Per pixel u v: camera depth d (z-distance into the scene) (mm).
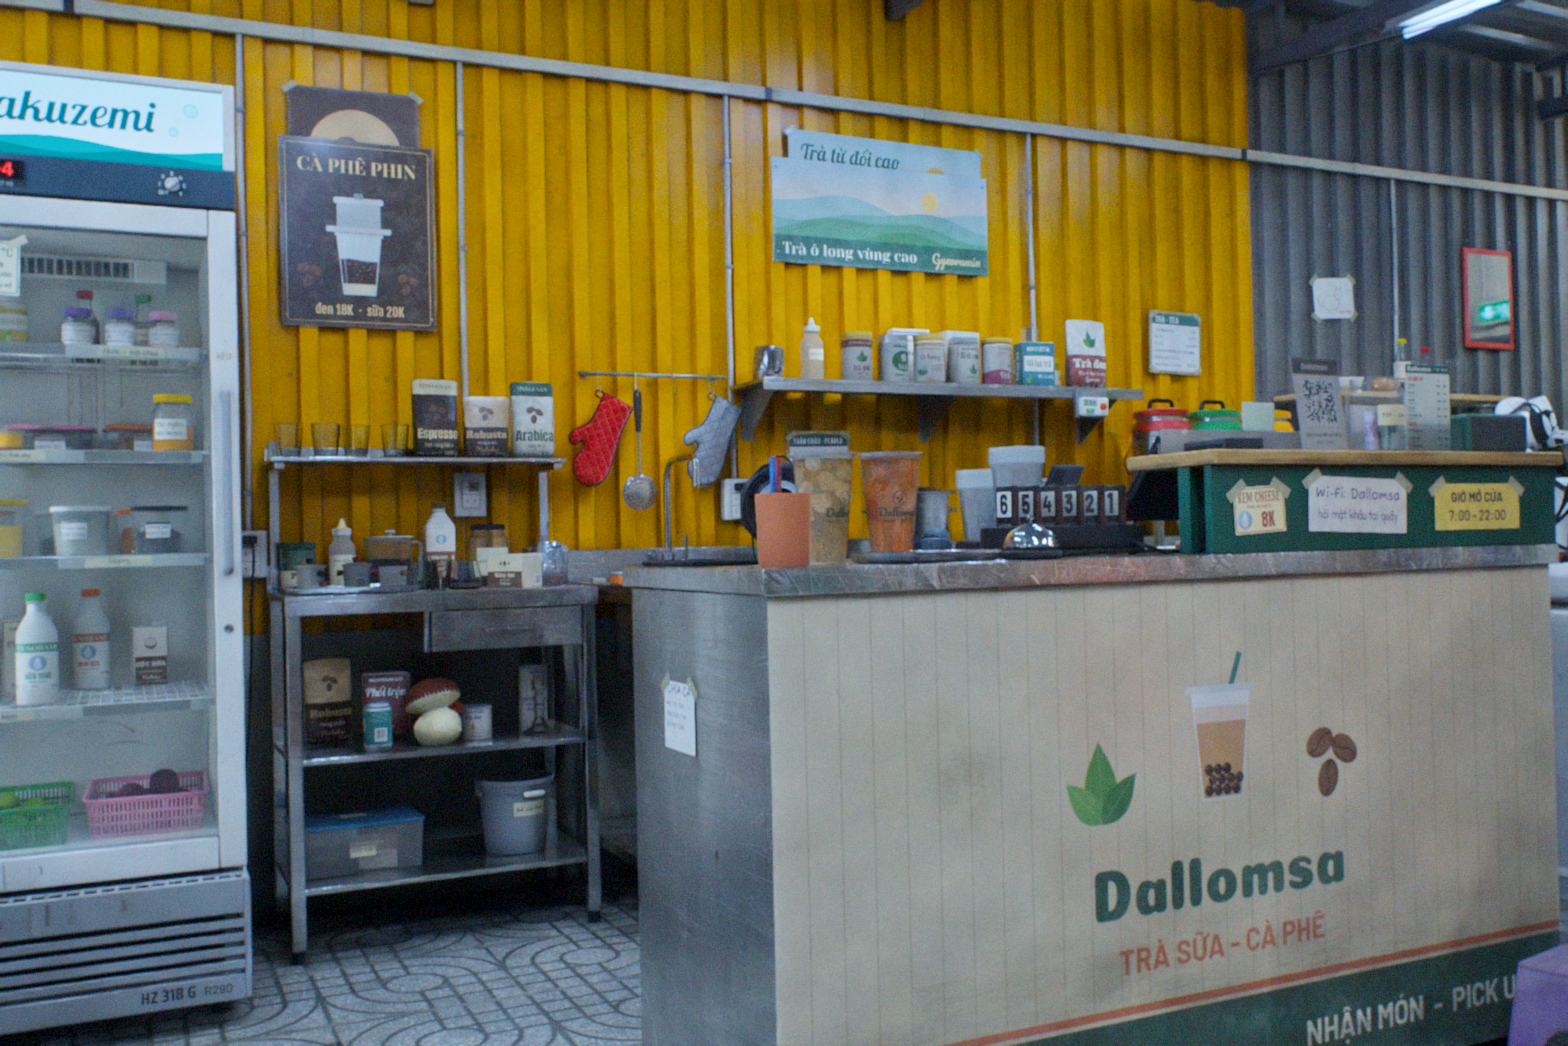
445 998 2965
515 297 3958
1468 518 2301
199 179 2857
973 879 1892
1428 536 2263
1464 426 2383
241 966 2816
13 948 2645
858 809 1819
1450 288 5574
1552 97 5842
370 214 3765
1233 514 2088
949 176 4553
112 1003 2716
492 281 3909
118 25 3535
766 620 1770
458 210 3863
